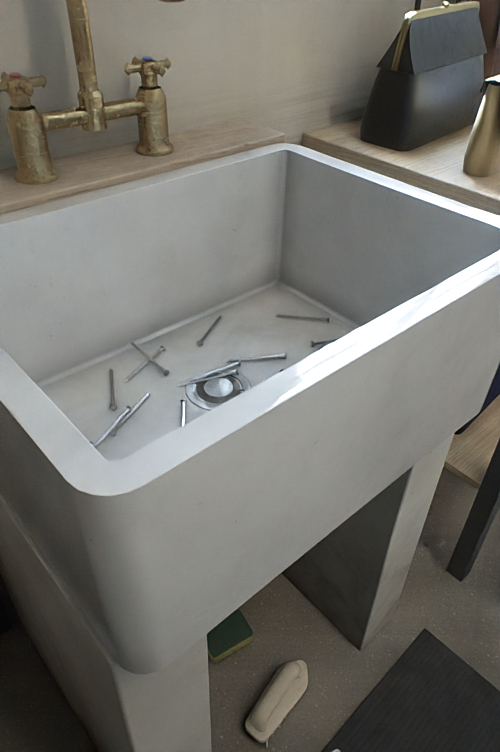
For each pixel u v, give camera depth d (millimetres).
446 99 1029
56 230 708
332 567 1144
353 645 1208
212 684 1141
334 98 1120
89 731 1000
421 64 968
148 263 825
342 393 498
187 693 689
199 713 747
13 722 1084
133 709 612
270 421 440
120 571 420
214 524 461
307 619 1249
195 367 838
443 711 1112
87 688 764
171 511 409
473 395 755
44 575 644
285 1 942
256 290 1008
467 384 716
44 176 730
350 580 1112
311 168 875
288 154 899
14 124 690
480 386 756
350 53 1092
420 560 1369
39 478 444
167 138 828
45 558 613
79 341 809
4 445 506
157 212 794
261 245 966
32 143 705
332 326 930
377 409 567
